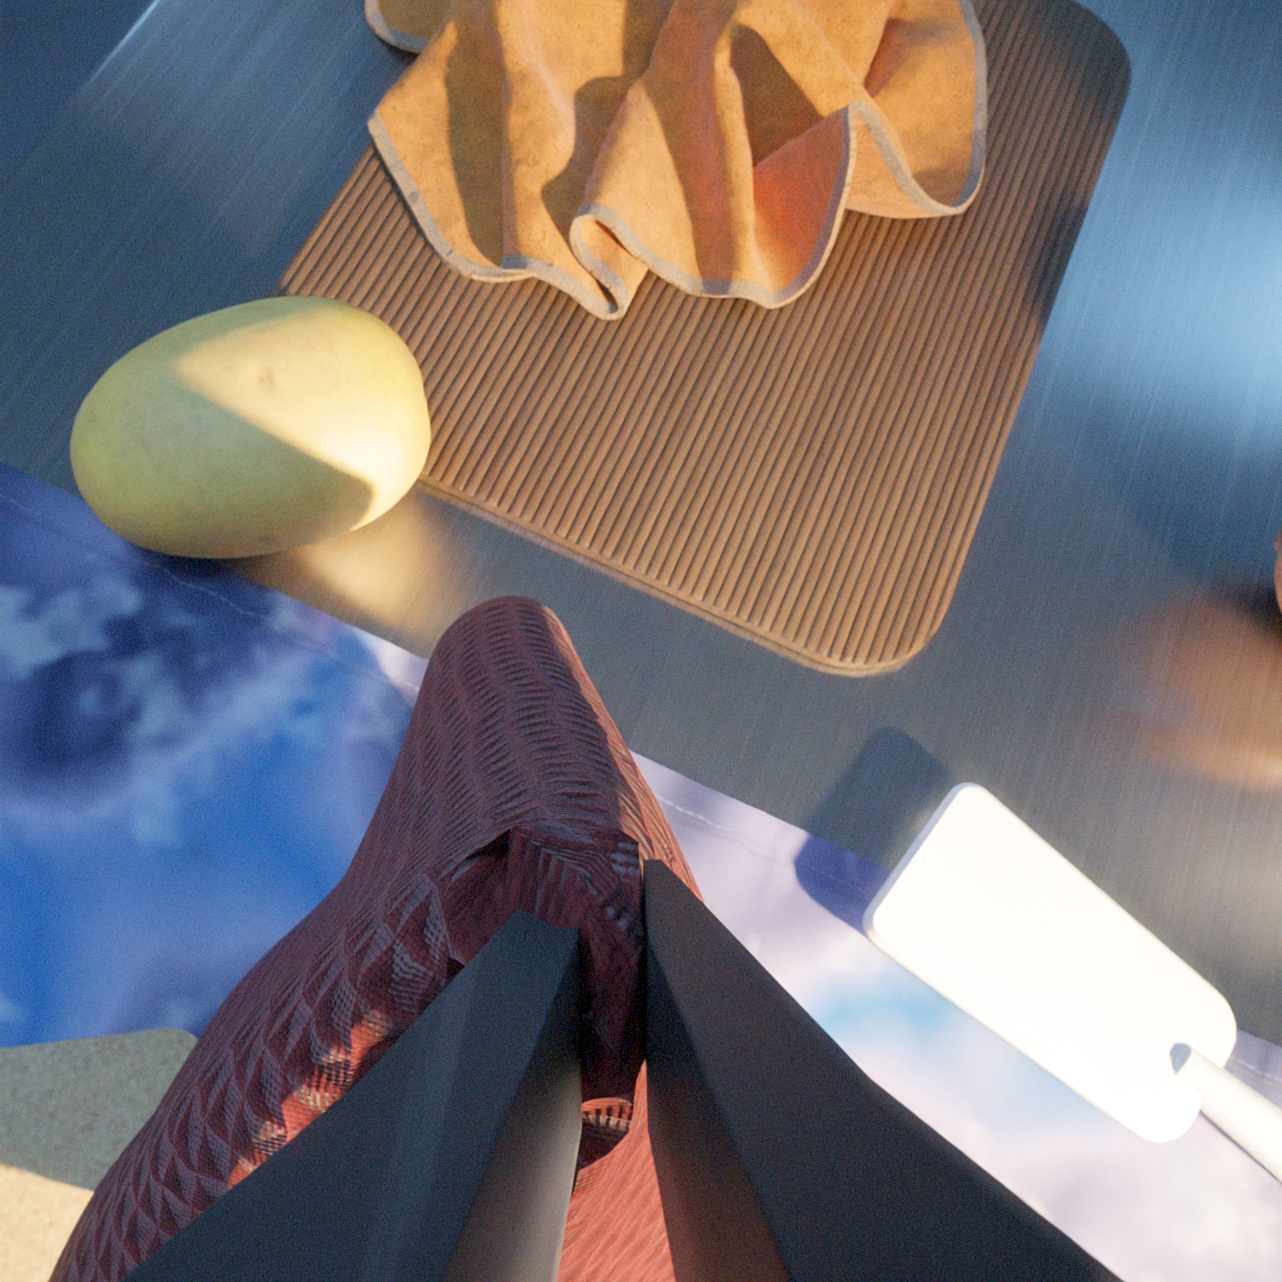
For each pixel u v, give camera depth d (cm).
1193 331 48.5
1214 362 48.2
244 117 44.8
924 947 37.0
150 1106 33.1
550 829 12.3
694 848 38.3
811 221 44.0
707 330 44.4
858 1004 37.5
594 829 12.4
